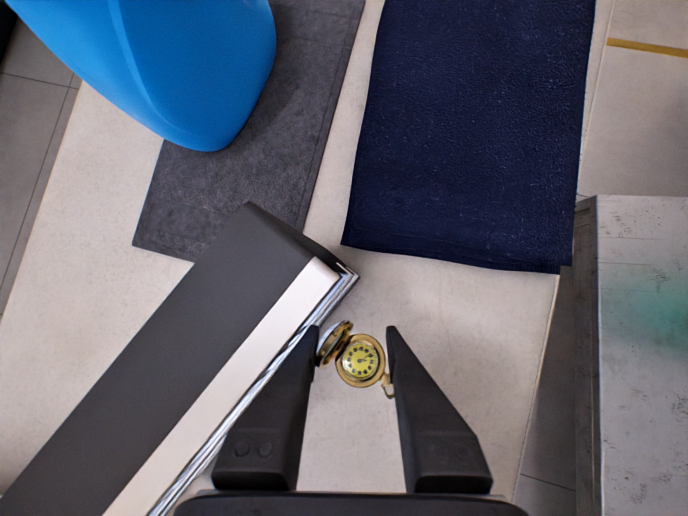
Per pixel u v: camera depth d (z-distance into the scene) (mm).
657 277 397
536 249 305
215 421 119
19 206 1091
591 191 933
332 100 358
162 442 120
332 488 320
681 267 395
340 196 350
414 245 322
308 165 353
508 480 317
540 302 330
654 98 945
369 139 332
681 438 376
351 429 325
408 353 133
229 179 359
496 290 329
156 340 125
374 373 150
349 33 365
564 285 913
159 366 123
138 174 374
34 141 1112
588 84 350
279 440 93
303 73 365
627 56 964
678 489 371
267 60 340
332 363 333
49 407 355
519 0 336
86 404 124
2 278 1069
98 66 209
